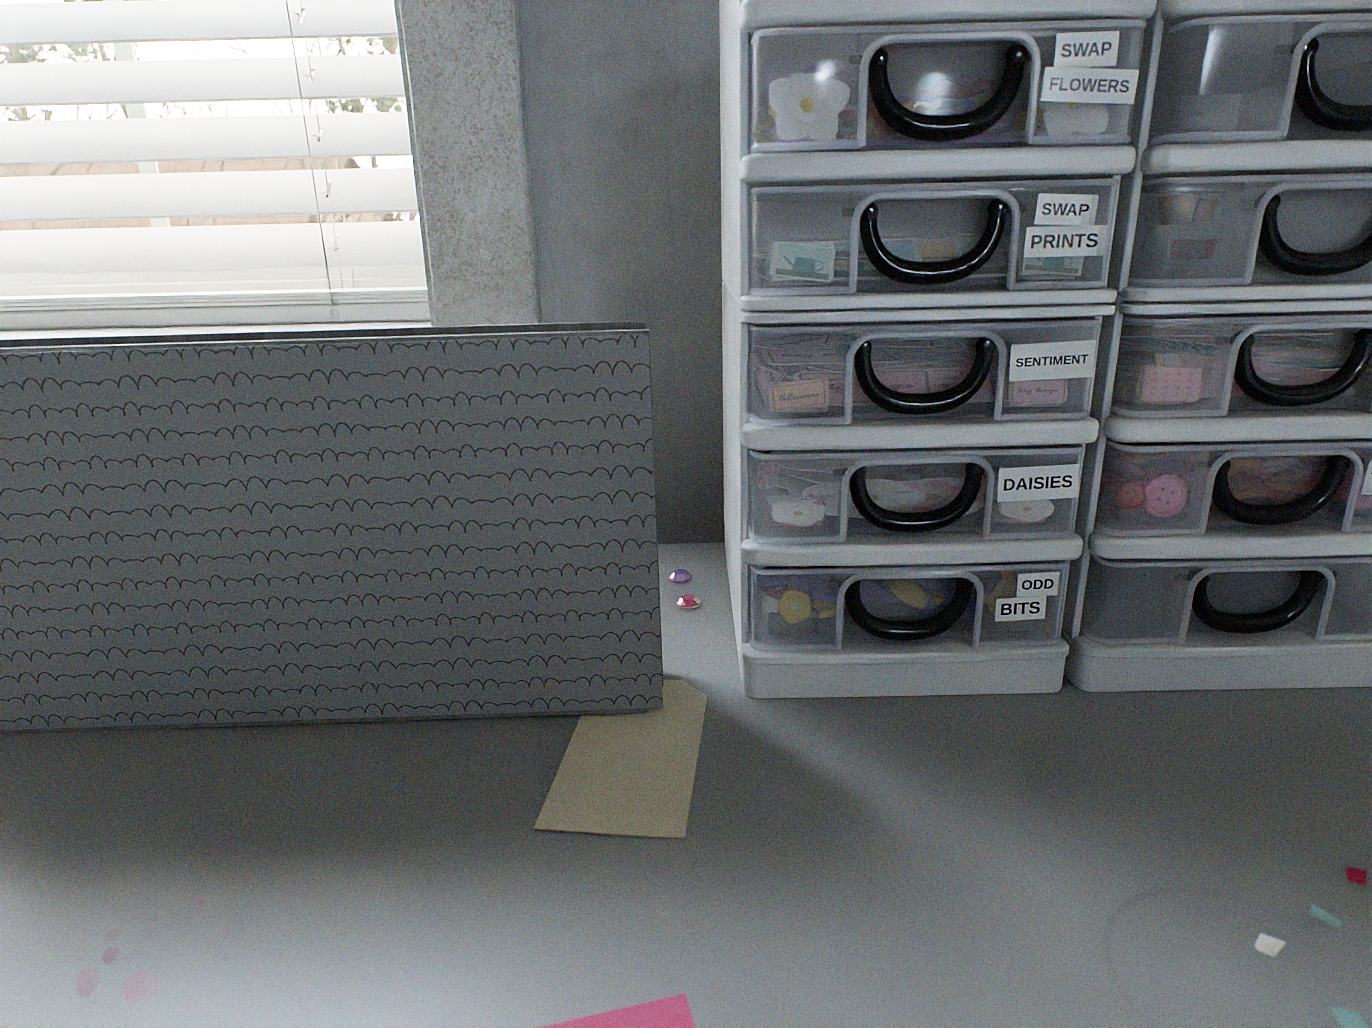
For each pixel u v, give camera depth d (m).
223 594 0.287
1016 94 0.249
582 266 0.529
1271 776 0.264
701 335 0.542
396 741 0.294
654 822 0.249
